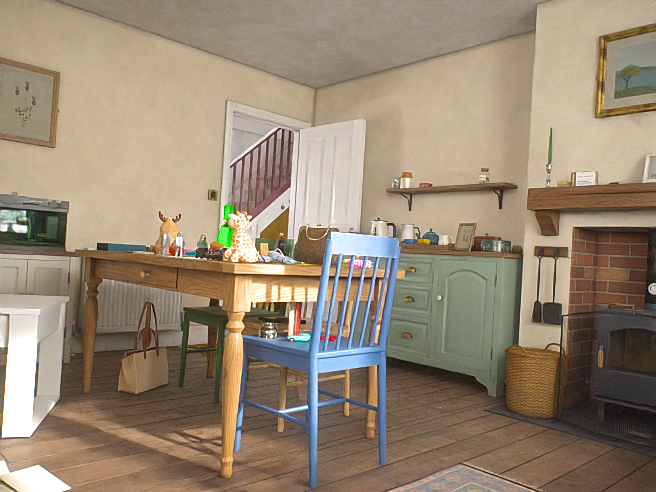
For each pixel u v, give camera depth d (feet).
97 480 6.074
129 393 9.693
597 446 8.322
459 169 13.720
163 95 14.265
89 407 8.734
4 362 10.955
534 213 11.044
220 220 15.466
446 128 14.068
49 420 7.992
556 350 10.576
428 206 14.343
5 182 11.863
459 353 11.735
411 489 6.289
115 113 13.432
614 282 10.927
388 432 8.386
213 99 15.272
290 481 6.360
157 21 13.228
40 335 7.759
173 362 12.522
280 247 9.232
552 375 9.584
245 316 9.697
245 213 6.698
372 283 6.833
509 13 11.699
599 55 10.219
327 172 16.439
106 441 7.283
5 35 11.779
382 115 15.673
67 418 8.131
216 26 13.312
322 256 7.951
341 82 16.969
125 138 13.619
